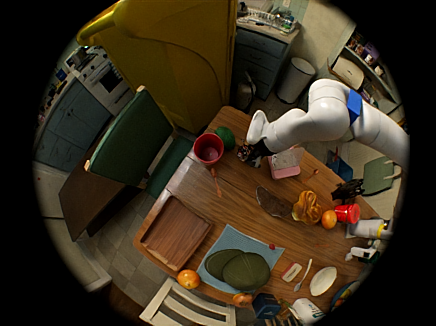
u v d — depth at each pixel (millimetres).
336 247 408
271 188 509
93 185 772
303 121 175
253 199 496
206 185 510
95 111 1118
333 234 434
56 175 723
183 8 260
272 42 774
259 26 717
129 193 1038
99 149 376
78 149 1068
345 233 421
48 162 635
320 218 464
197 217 465
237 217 475
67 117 762
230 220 471
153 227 444
